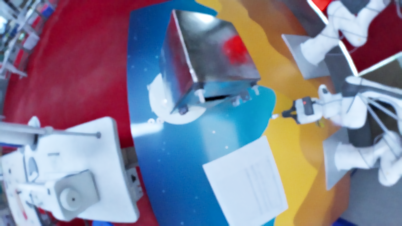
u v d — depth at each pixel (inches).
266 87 21.53
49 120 46.97
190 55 9.22
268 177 18.33
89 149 19.04
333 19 12.29
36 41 59.93
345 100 9.62
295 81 22.21
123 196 17.74
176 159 18.56
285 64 22.91
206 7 25.41
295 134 19.98
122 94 52.06
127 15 62.98
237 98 17.81
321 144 19.72
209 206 17.16
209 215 16.80
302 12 73.97
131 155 33.62
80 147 18.94
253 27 24.60
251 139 19.57
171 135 19.27
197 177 18.12
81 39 59.06
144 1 66.26
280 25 25.63
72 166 17.90
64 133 11.57
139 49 22.22
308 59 22.79
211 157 18.83
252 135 19.71
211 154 18.92
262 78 21.86
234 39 12.67
